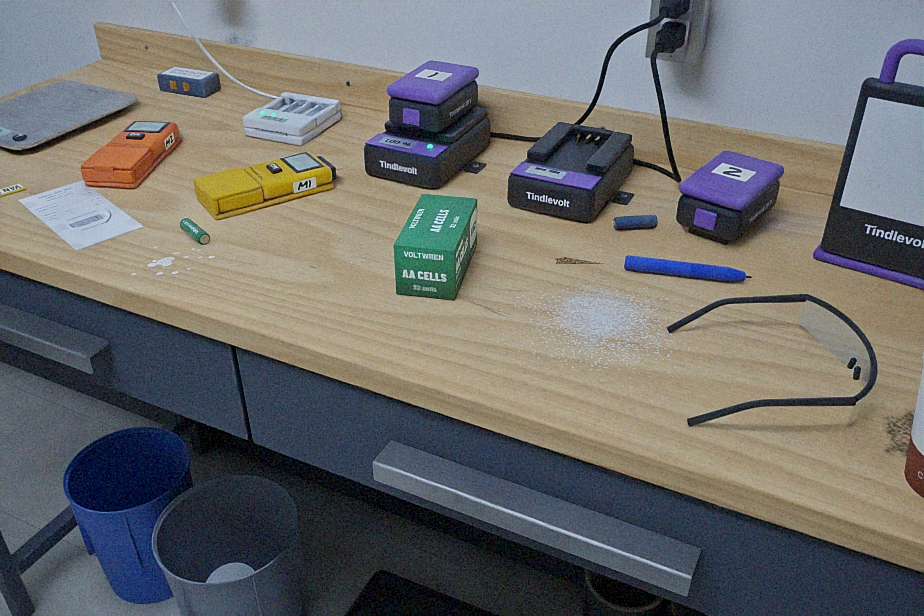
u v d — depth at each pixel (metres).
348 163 1.157
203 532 1.586
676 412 0.737
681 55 1.036
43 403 2.149
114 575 1.615
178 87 1.367
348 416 0.852
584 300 0.879
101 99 1.308
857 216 0.893
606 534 0.741
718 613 0.757
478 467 0.803
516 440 0.763
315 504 1.867
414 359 0.800
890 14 0.960
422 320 0.852
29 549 1.603
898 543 0.629
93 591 1.683
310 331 0.838
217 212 1.018
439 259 0.856
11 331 0.998
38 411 2.125
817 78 1.028
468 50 1.216
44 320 1.012
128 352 0.972
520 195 1.028
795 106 1.055
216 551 1.623
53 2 1.537
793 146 1.059
